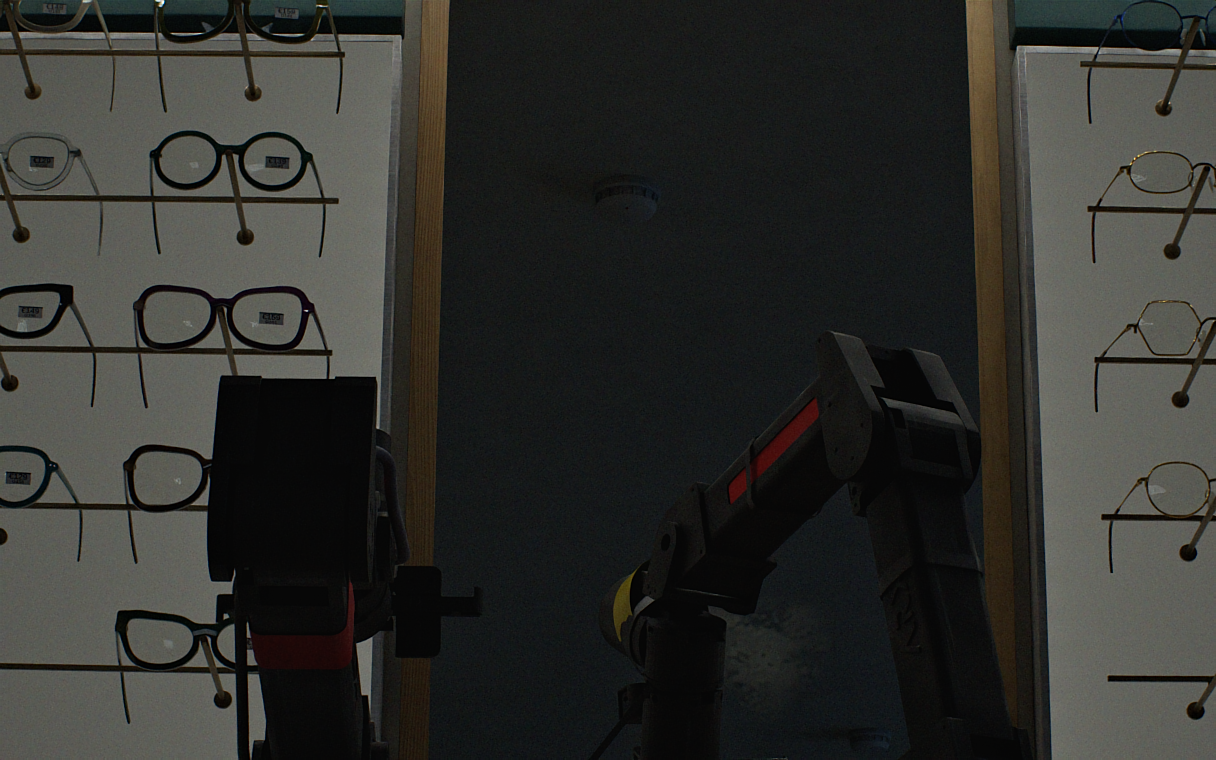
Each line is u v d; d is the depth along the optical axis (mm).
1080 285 2930
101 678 2792
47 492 2848
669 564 2469
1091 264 2937
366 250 2929
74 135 2963
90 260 2922
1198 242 2946
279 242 2931
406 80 3043
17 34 2870
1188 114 2989
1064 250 2941
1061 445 2878
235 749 2773
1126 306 2924
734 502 2424
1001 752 2159
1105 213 2954
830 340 2313
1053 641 2818
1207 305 2925
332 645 1913
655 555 2490
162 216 2937
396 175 2955
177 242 2929
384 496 2185
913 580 2199
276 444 1892
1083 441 2880
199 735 2777
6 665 2721
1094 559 2843
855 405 2270
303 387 1900
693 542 2458
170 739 2775
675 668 2479
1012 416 2941
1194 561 2844
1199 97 2995
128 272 2919
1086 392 2895
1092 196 2959
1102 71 3002
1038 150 2974
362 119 2973
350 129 2969
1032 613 2864
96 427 2869
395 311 2965
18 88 2978
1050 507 2859
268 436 1932
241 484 1848
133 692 2789
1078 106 2989
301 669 1936
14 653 2798
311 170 2955
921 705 2165
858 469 2252
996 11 3077
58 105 2973
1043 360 2905
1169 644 2818
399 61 2992
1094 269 2935
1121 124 2984
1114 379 2900
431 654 2281
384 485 2045
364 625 2224
